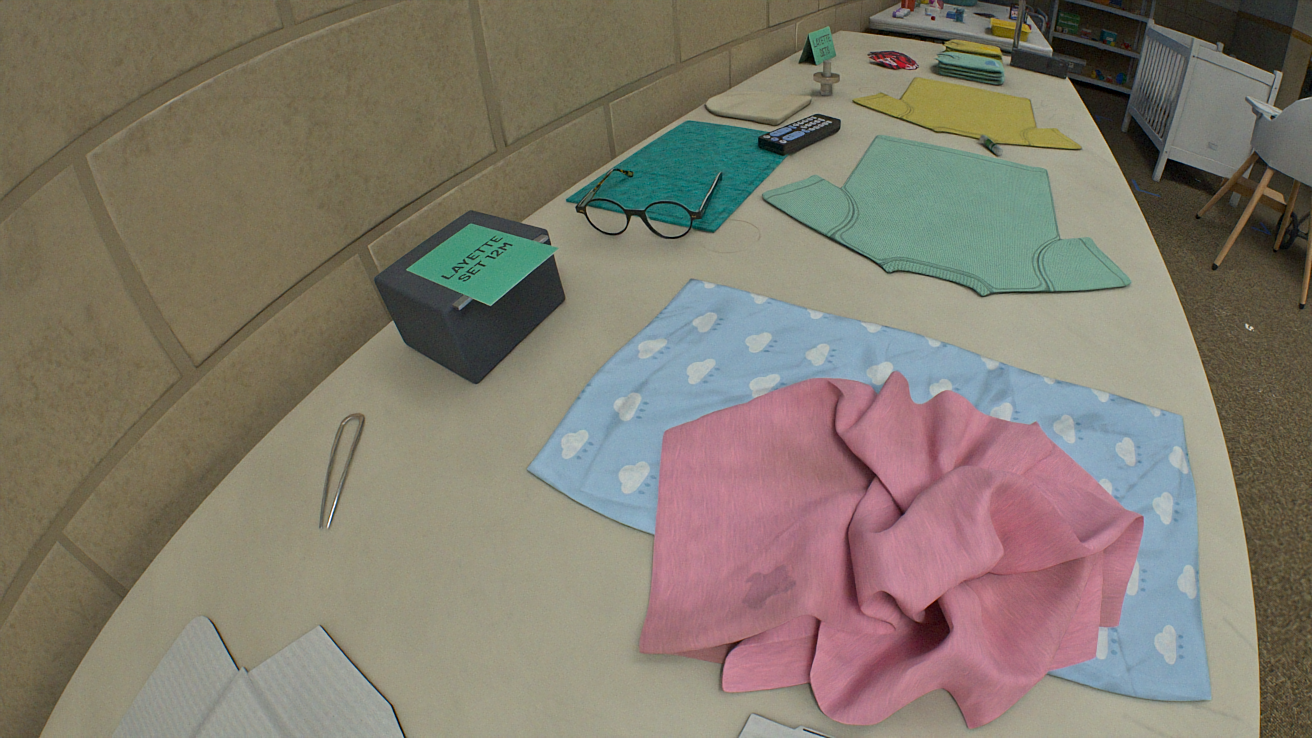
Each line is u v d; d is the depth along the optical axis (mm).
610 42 664
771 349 400
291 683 162
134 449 192
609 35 658
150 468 206
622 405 353
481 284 343
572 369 383
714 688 209
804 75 1073
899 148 725
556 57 579
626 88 732
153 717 94
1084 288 459
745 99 888
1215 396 1245
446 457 311
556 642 222
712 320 427
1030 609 220
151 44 163
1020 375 373
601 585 251
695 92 921
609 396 359
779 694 207
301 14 277
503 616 230
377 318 434
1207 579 222
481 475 302
